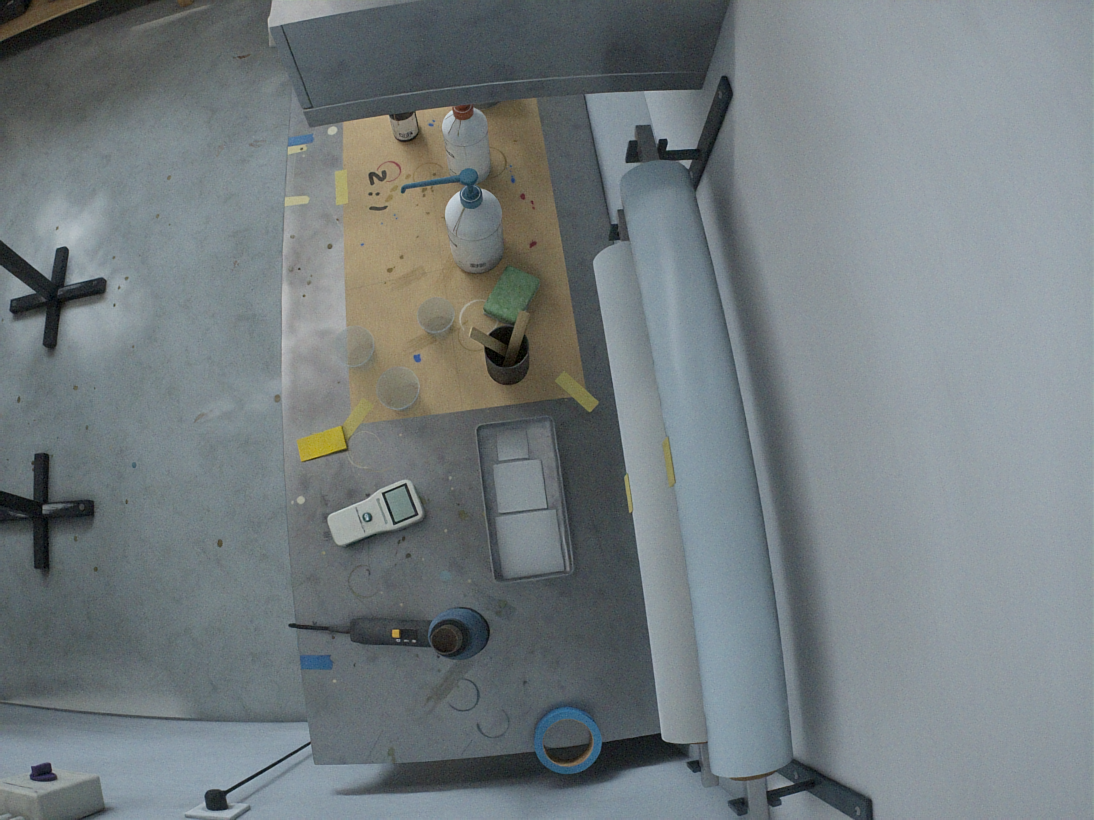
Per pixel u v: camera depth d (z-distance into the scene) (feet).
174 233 7.515
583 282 4.147
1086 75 0.626
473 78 2.045
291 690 6.185
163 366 7.062
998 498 0.972
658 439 2.406
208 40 8.397
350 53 1.846
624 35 1.923
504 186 4.320
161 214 7.591
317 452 3.835
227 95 8.088
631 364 2.505
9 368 7.033
